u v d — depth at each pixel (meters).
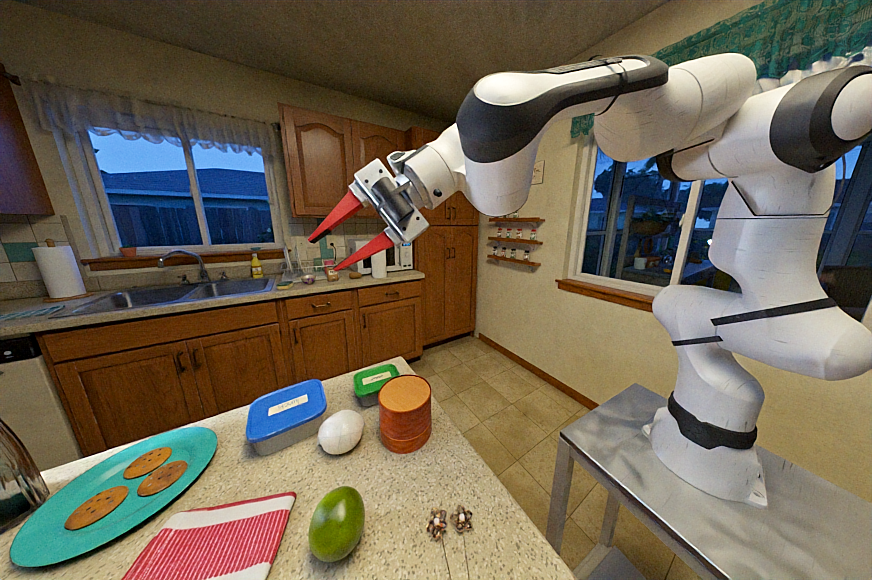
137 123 1.383
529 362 2.126
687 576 0.893
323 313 1.656
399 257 1.989
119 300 1.399
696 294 0.462
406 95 2.002
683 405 0.477
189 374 1.312
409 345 2.079
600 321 1.571
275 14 1.224
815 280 0.351
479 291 2.621
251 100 1.674
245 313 1.400
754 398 0.408
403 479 0.398
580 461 0.539
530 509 1.099
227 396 1.428
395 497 0.372
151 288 1.506
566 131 1.624
